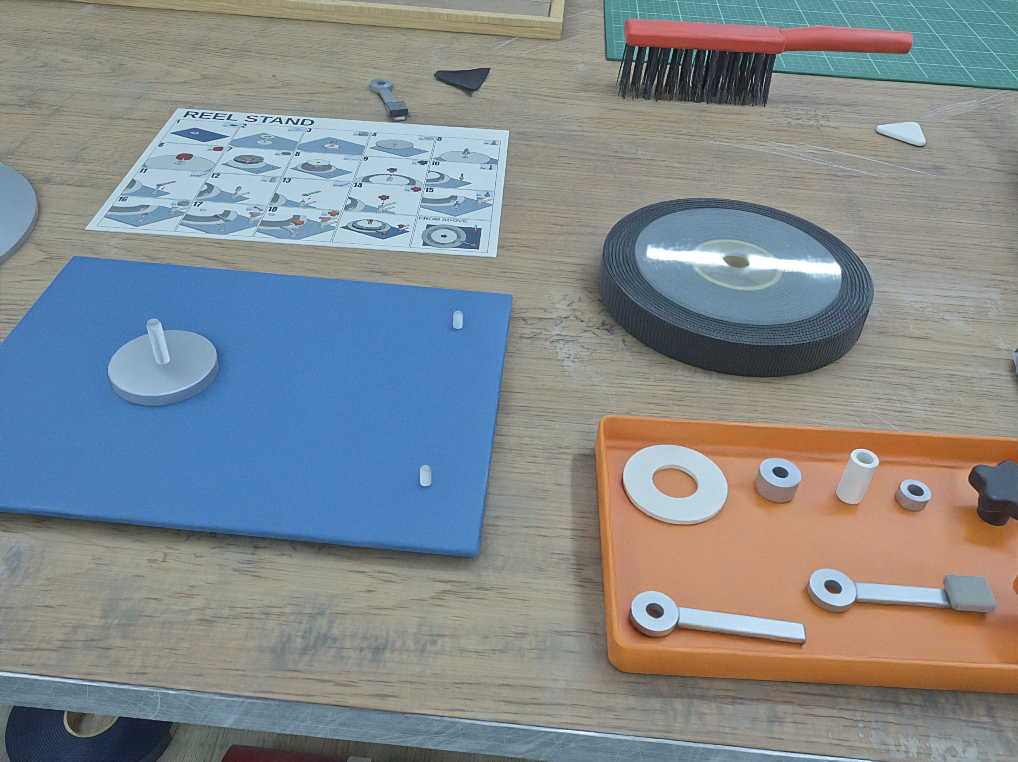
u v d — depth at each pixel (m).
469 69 0.926
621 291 0.595
